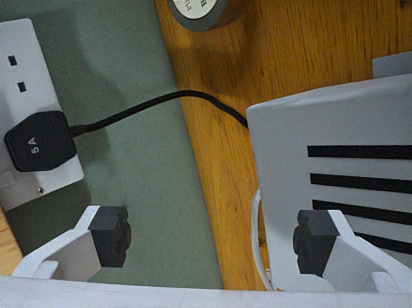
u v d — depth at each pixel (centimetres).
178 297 6.1
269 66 23.3
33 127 20.9
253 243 30.2
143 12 29.5
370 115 10.9
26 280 7.0
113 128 31.0
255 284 39.2
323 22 18.1
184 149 36.6
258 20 21.9
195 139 36.1
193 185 38.6
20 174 23.3
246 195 33.3
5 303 6.3
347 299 5.6
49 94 23.1
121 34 28.9
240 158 31.5
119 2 27.9
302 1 18.4
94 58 28.1
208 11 21.8
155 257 37.7
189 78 31.8
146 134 33.3
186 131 36.2
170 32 30.5
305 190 15.4
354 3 16.0
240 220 36.1
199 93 29.4
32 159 21.4
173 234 38.5
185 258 40.5
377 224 12.7
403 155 10.4
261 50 23.1
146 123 33.0
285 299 5.8
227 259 42.1
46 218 29.3
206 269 43.1
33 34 21.2
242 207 34.8
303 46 20.1
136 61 30.6
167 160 35.6
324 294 5.8
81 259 9.9
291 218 17.1
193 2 22.4
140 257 36.5
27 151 21.1
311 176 14.6
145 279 37.6
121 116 25.6
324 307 5.5
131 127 32.1
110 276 34.8
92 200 31.6
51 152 22.1
